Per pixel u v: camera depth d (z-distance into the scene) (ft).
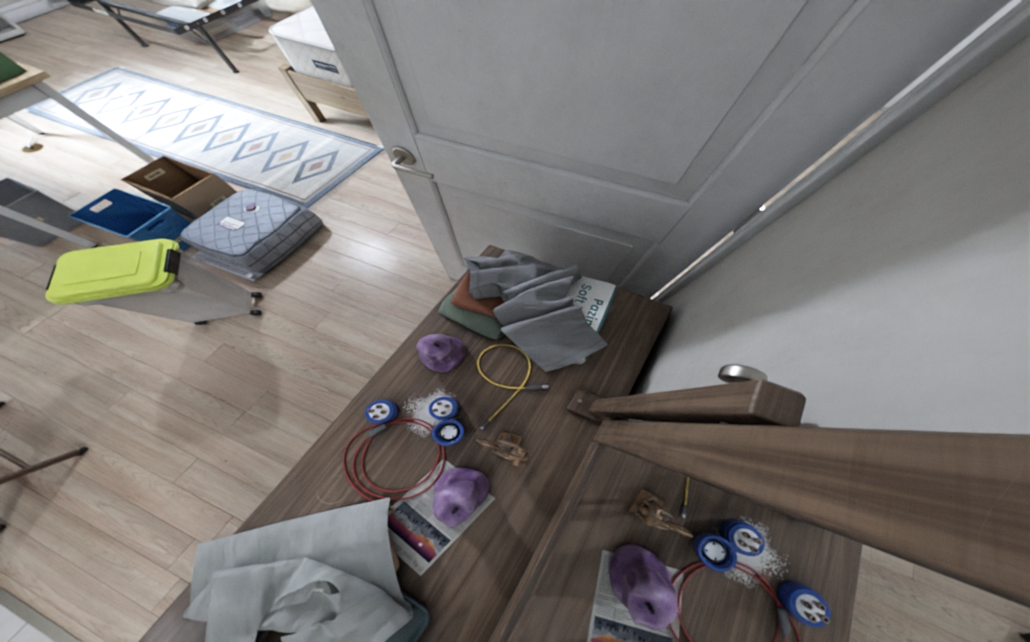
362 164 7.035
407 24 1.805
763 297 1.481
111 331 5.232
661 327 2.482
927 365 0.678
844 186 1.408
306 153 7.160
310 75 6.440
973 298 0.673
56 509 4.145
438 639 1.666
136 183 5.697
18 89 4.358
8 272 5.681
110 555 3.947
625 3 1.401
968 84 1.072
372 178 6.877
